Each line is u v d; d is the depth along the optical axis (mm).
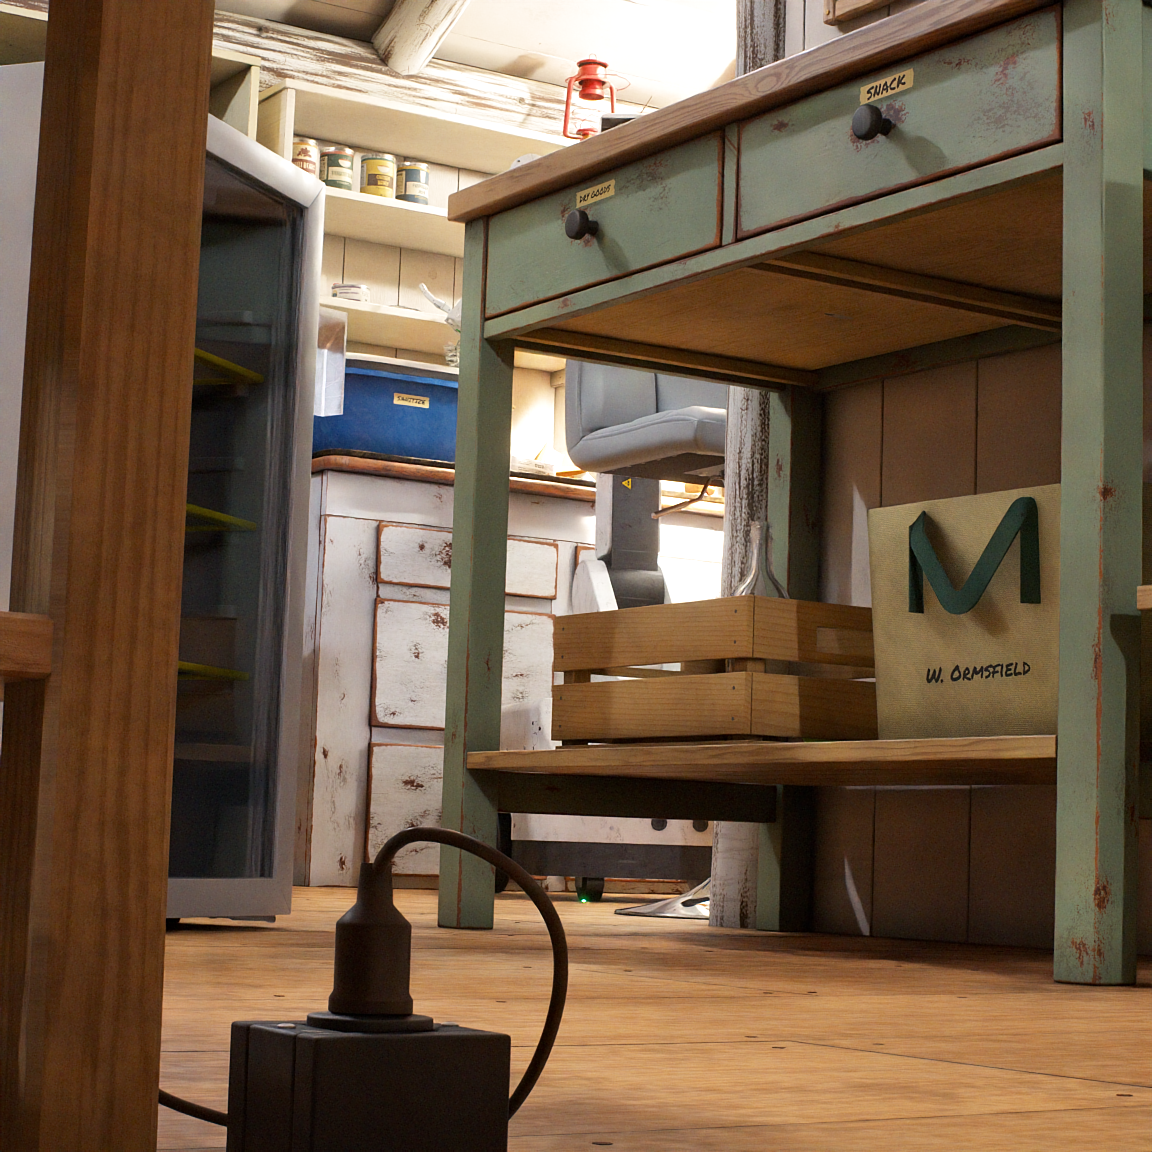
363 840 4964
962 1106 995
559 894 5006
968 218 2374
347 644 4977
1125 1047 1329
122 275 608
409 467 5033
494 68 5969
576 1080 1059
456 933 2700
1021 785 2828
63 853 588
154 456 609
